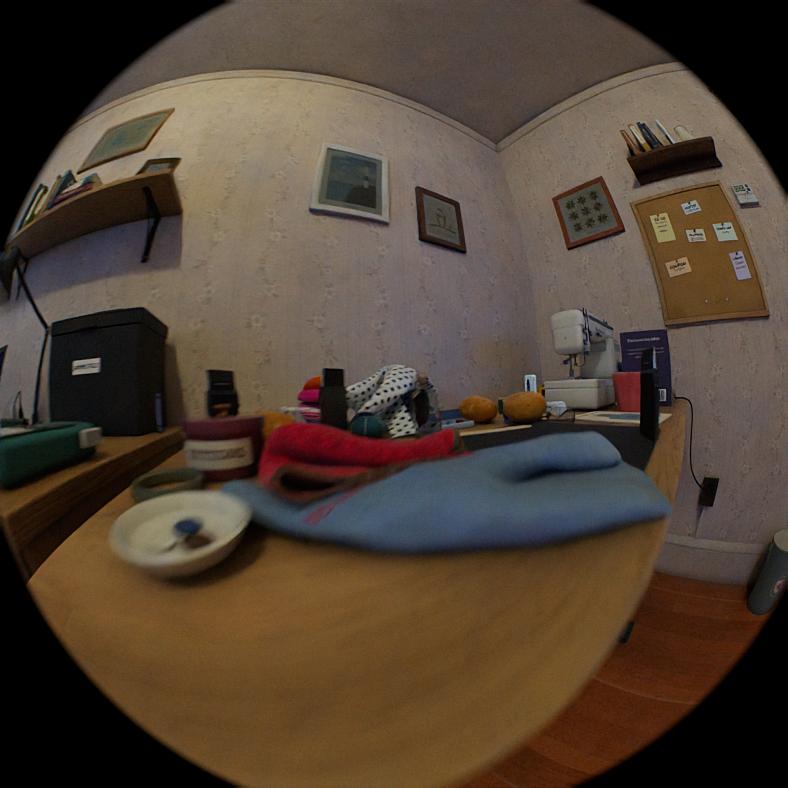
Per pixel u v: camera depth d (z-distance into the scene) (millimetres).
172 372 498
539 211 1087
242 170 543
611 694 180
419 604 76
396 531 105
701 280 466
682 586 407
